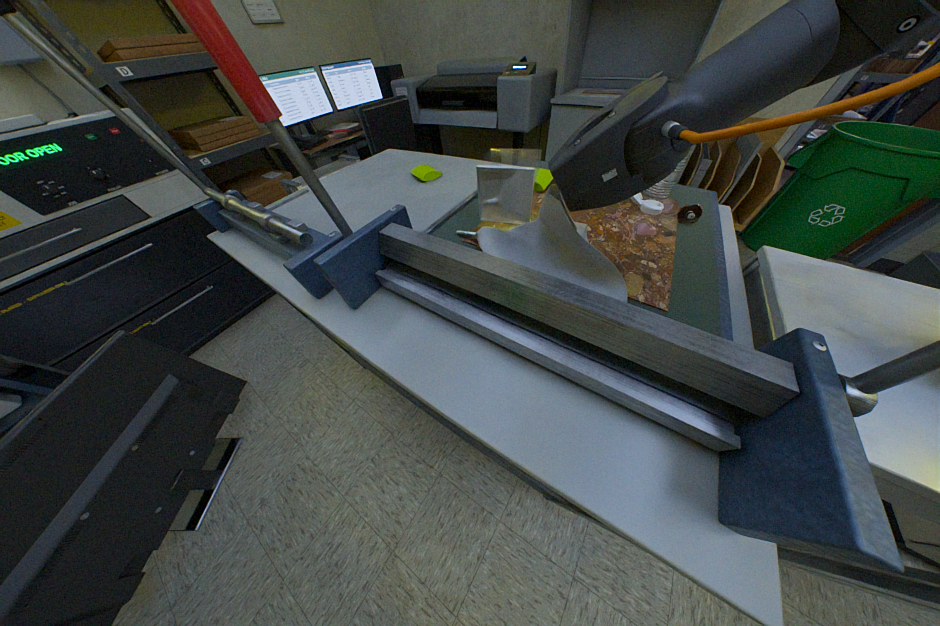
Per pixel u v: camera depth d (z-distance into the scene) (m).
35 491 0.561
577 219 0.424
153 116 1.315
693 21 1.200
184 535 0.840
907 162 1.001
